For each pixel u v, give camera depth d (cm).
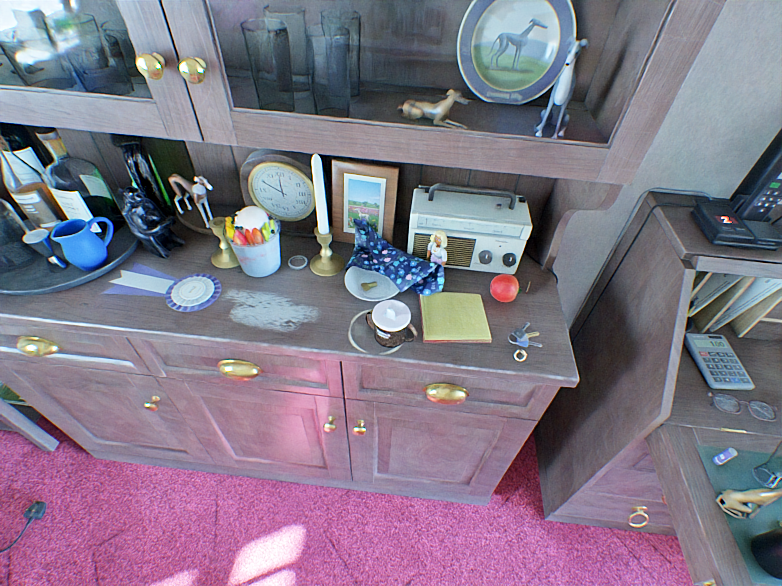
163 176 105.3
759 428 85.9
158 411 110.6
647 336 90.8
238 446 123.5
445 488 131.7
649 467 101.7
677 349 82.1
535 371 78.4
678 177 97.0
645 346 91.2
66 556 124.3
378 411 98.7
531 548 132.9
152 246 92.1
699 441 83.1
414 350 80.2
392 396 93.1
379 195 94.0
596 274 120.9
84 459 144.2
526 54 76.3
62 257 92.0
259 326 82.1
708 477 78.1
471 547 132.1
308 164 88.9
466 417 96.6
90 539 127.7
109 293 85.5
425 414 97.5
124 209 86.8
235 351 87.1
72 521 130.8
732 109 85.2
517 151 62.0
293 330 81.9
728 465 79.9
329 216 99.5
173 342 85.6
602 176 63.5
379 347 80.2
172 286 87.6
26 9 80.3
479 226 88.5
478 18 72.5
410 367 79.8
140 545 127.4
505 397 88.8
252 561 126.1
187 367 93.9
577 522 137.7
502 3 71.5
